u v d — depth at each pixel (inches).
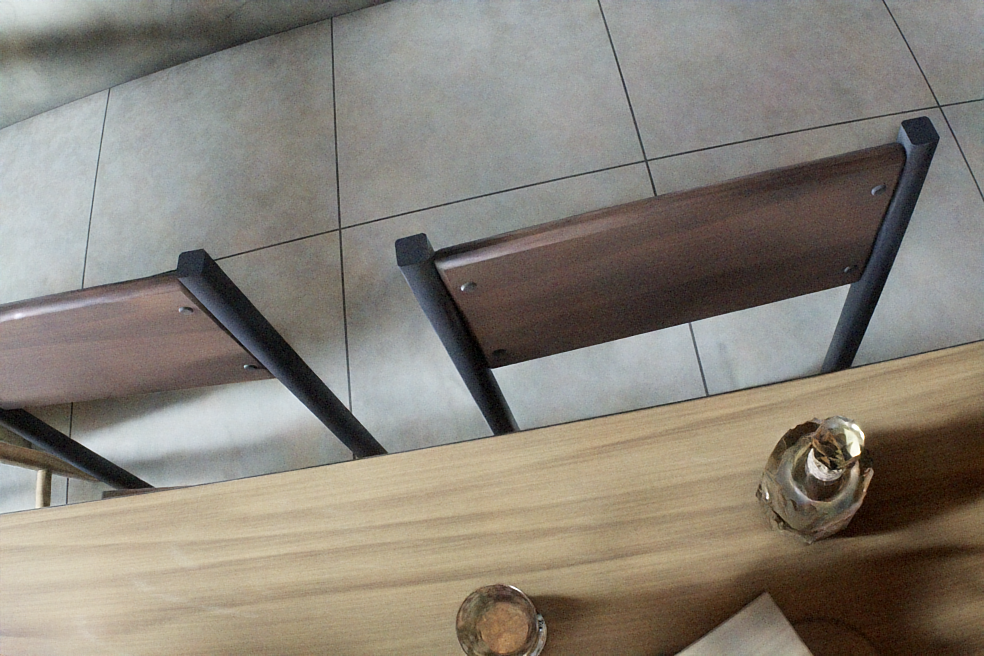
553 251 22.23
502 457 24.97
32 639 25.62
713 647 20.96
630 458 24.16
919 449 22.40
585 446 24.58
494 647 21.46
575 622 22.62
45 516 27.40
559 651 22.39
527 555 23.65
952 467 21.97
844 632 20.93
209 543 25.76
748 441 23.61
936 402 22.80
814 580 21.67
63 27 69.89
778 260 24.60
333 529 25.13
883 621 20.80
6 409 31.99
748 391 24.20
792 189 21.21
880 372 23.53
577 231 21.66
